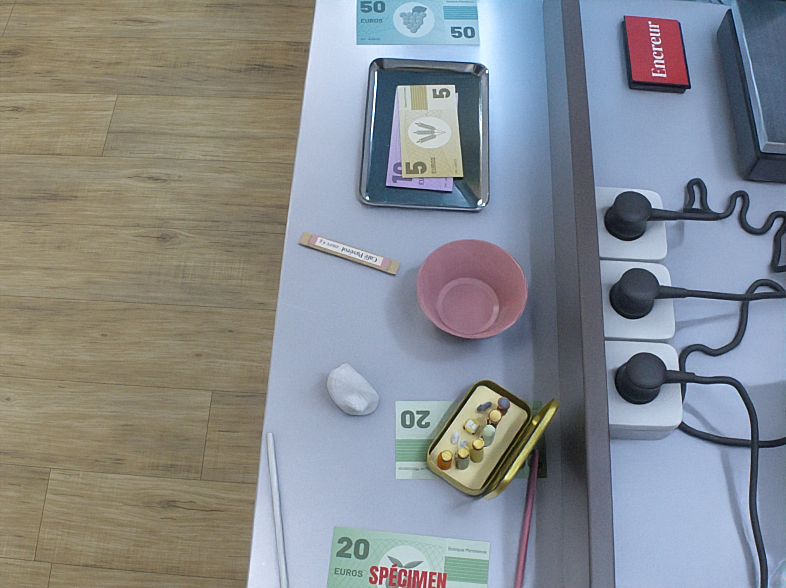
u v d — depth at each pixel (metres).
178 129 2.060
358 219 0.860
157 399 1.762
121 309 1.849
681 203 0.879
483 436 0.735
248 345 1.820
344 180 0.880
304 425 0.767
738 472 0.755
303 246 0.846
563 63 0.840
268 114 2.085
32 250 1.907
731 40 0.924
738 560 0.720
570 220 0.773
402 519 0.732
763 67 0.874
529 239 0.855
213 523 1.654
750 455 0.762
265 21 2.218
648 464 0.757
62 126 2.060
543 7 0.981
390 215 0.863
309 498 0.738
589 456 0.658
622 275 0.760
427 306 0.778
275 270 1.899
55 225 1.937
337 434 0.764
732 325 0.819
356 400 0.753
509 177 0.887
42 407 1.746
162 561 1.618
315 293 0.824
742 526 0.733
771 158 0.850
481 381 0.769
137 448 1.715
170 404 1.758
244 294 1.872
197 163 2.018
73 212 1.953
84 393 1.763
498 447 0.748
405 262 0.841
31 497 1.663
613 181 0.888
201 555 1.626
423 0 0.992
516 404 0.775
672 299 0.786
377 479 0.747
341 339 0.804
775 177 0.879
